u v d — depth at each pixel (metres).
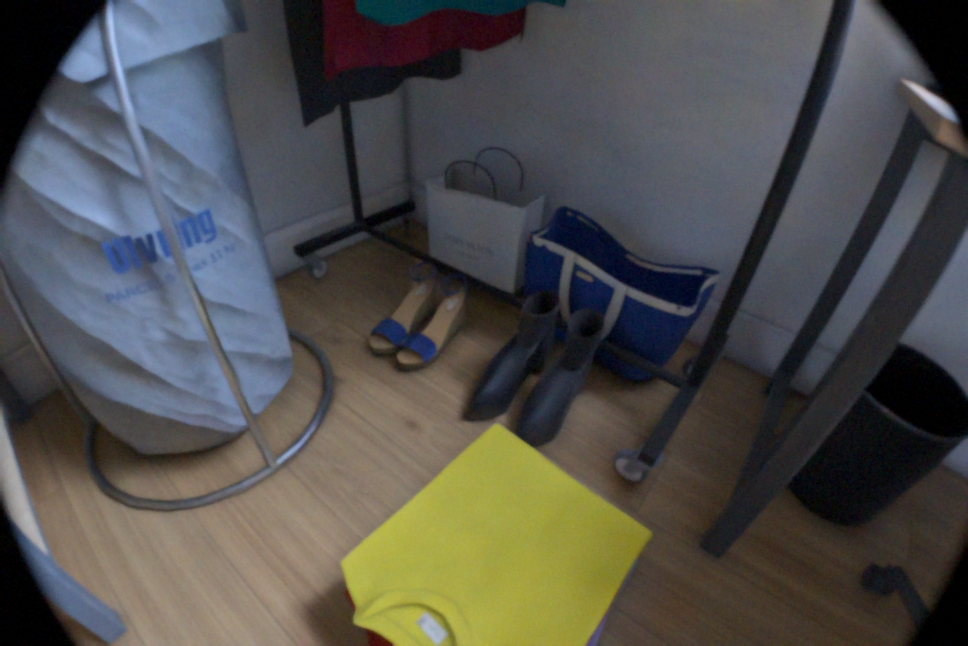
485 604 0.565
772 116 0.859
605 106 1.070
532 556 0.614
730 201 1.000
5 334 0.814
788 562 0.750
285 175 1.246
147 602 0.634
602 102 1.069
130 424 0.692
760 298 1.064
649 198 1.120
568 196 1.263
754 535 0.791
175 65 0.490
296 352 1.106
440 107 1.384
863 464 0.701
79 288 0.528
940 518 0.805
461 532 0.641
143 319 0.586
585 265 0.984
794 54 0.776
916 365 0.772
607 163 1.143
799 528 0.802
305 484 0.829
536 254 1.071
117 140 0.468
